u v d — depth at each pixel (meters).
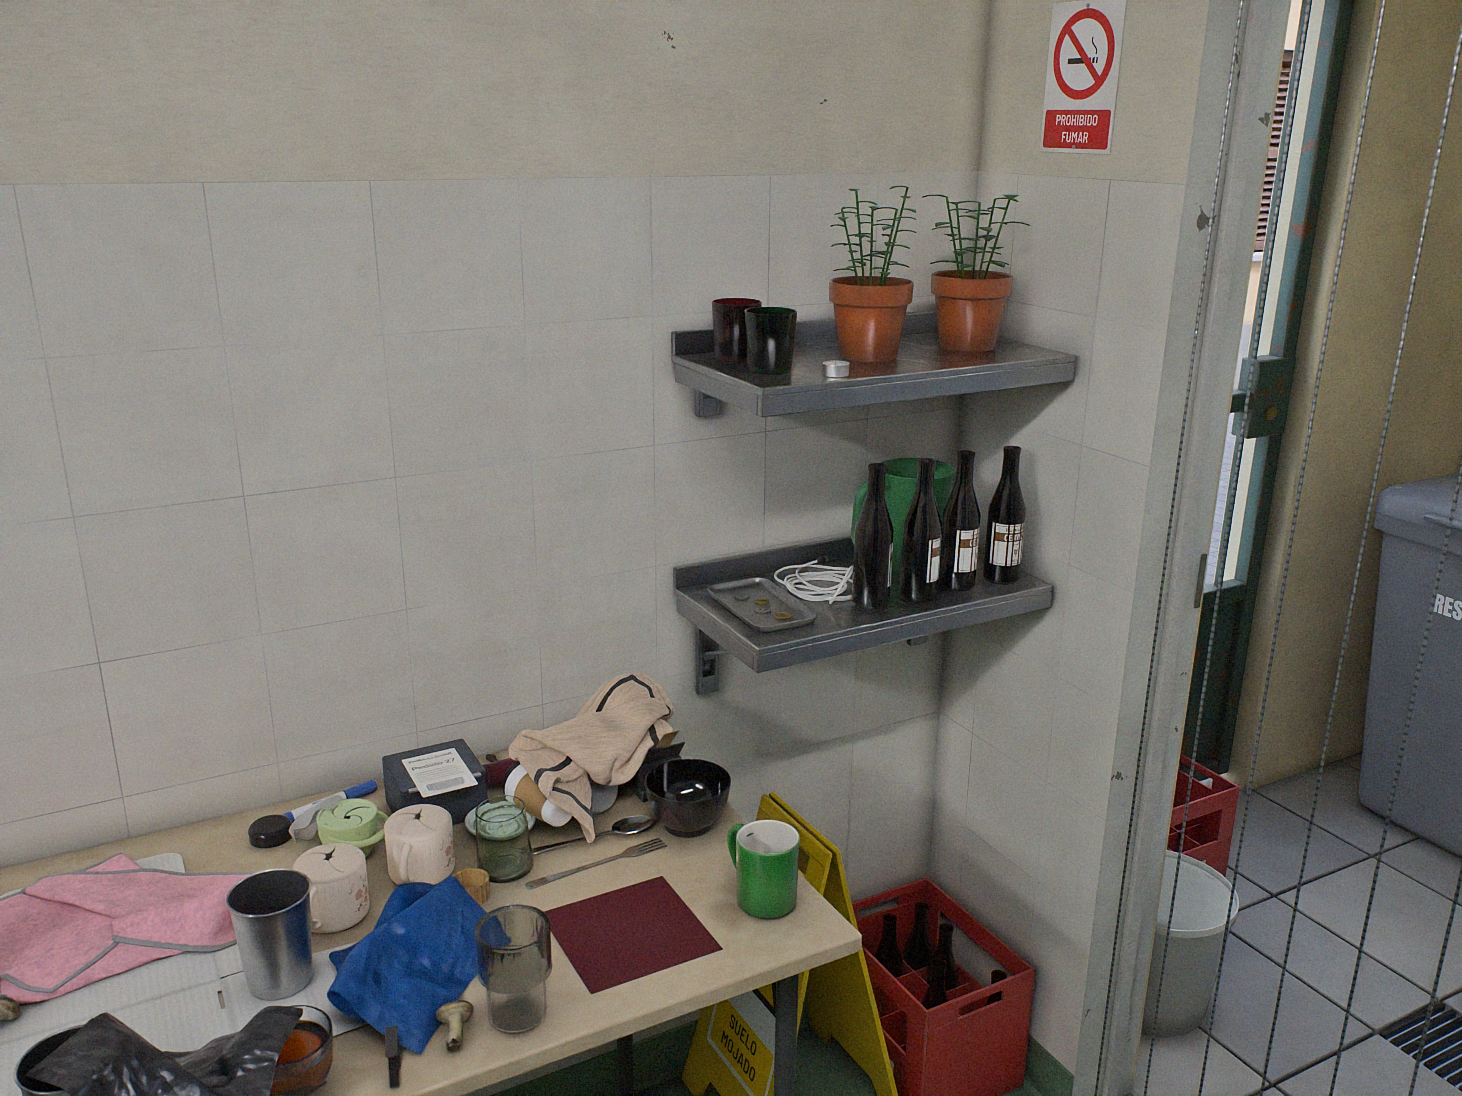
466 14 1.593
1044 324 1.966
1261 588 3.154
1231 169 1.705
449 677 1.859
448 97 1.613
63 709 1.608
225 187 1.519
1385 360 3.041
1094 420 1.901
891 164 1.965
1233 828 3.132
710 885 1.598
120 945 1.464
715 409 1.927
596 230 1.762
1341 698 3.389
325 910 1.480
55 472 1.522
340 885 1.477
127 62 1.432
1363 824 3.158
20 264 1.441
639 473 1.911
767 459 2.018
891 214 1.993
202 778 1.723
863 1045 2.201
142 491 1.576
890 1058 2.235
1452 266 3.057
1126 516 1.872
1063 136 1.868
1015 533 1.990
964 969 2.411
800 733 2.226
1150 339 1.779
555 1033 1.339
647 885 1.595
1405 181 2.878
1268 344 3.028
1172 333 1.758
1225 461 6.889
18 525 1.520
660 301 1.843
